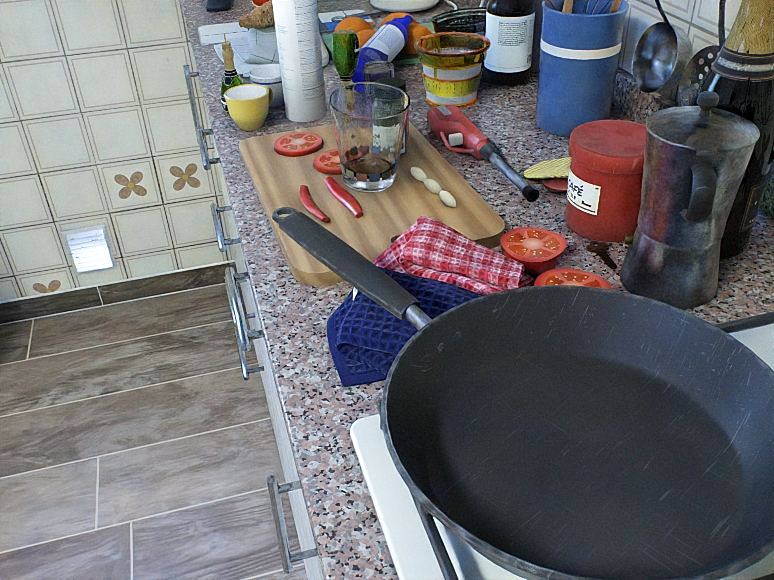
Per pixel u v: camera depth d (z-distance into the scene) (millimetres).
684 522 463
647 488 485
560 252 760
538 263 748
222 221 2266
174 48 1954
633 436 522
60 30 1856
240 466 1763
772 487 456
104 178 2092
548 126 1055
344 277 606
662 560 442
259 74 1174
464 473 500
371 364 655
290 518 1638
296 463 596
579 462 504
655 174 672
